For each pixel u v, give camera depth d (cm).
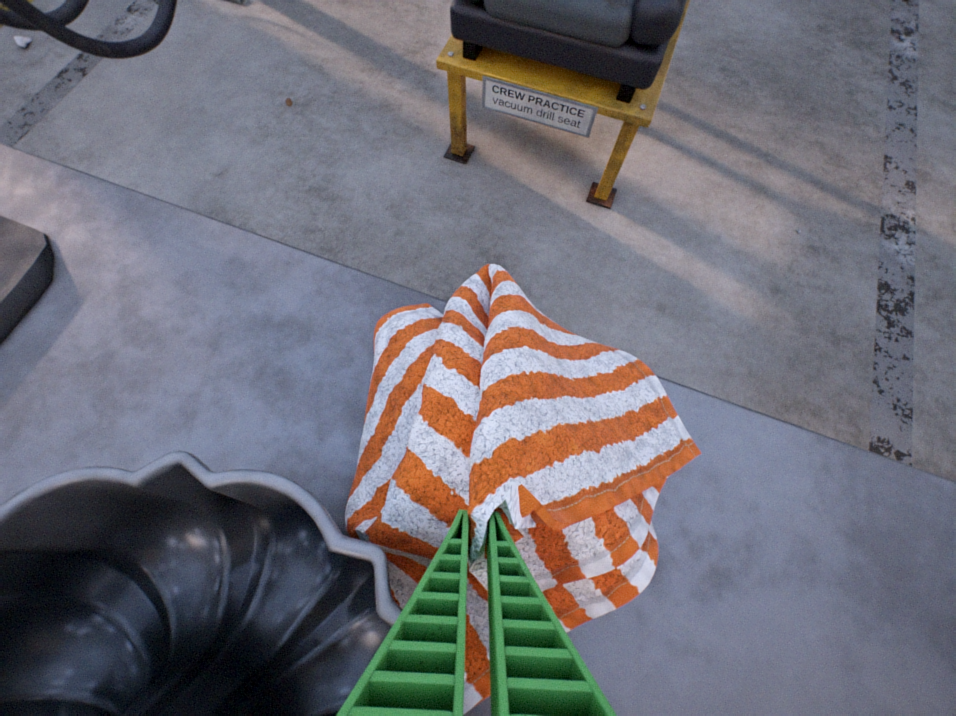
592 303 119.5
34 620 22.6
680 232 128.2
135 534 23.9
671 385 30.3
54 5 164.4
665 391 30.2
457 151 136.2
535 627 12.0
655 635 24.9
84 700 22.7
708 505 27.4
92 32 158.9
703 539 26.7
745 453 28.6
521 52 100.1
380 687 10.3
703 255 125.3
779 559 26.3
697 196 133.1
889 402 109.6
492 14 94.4
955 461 104.4
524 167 136.9
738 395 110.1
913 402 109.7
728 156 139.0
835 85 151.1
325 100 147.0
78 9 143.3
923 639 24.9
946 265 124.6
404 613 12.2
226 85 149.4
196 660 21.5
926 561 26.3
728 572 26.1
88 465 28.1
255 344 31.3
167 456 18.8
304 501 18.2
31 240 33.8
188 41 157.4
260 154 138.2
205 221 35.1
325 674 23.5
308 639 24.1
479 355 24.1
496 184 134.4
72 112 144.3
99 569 24.0
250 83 149.8
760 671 24.3
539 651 11.3
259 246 34.3
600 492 20.6
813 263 124.6
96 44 123.3
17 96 146.9
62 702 22.6
